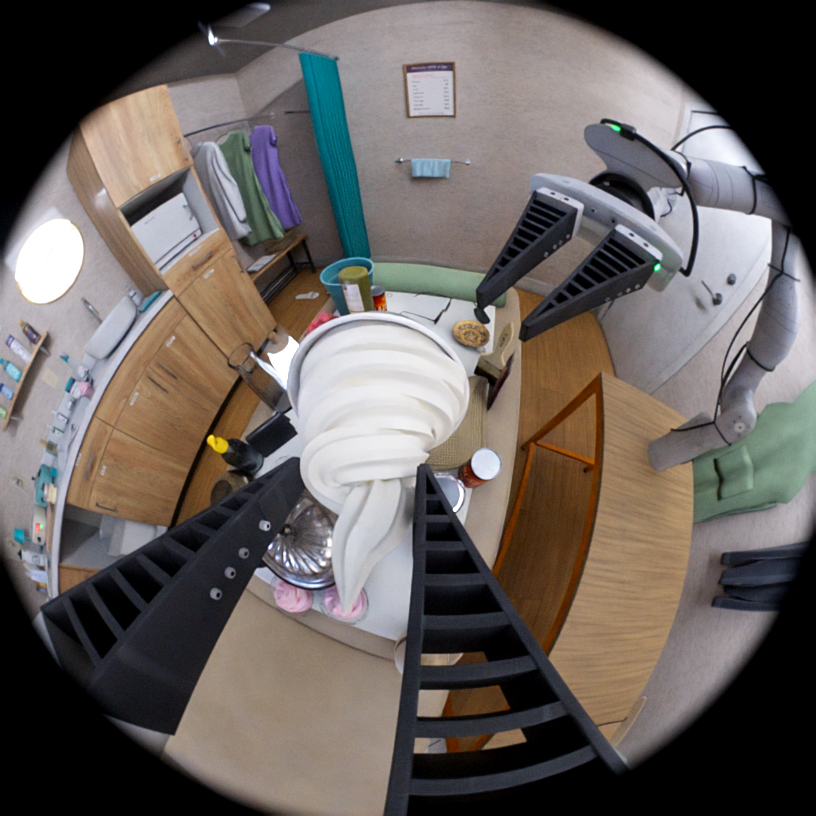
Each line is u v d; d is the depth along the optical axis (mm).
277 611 332
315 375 106
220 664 188
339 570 70
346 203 1298
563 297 99
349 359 105
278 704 159
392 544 80
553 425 835
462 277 680
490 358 490
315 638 301
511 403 529
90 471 415
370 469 92
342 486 96
